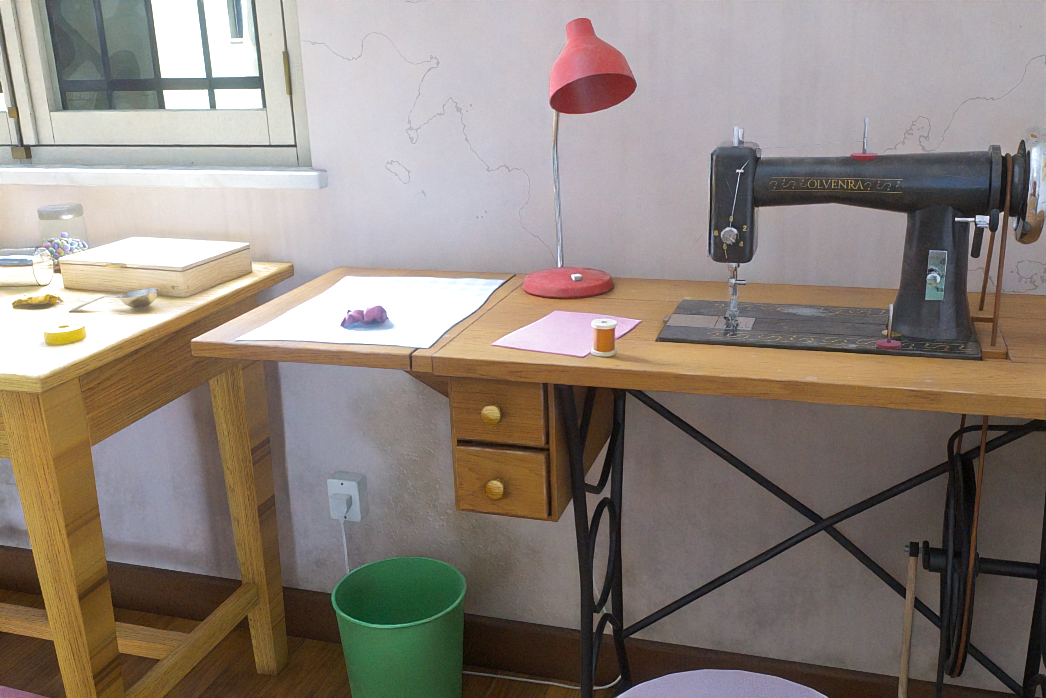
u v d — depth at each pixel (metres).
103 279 1.615
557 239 1.550
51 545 1.378
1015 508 1.556
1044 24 1.359
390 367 1.275
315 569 2.000
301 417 1.904
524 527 1.828
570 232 1.642
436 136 1.663
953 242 1.206
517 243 1.674
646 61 1.528
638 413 1.698
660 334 1.285
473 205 1.678
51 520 1.363
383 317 1.382
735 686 1.077
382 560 1.796
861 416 1.587
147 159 1.883
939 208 1.195
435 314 1.423
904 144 1.454
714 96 1.513
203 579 2.080
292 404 1.902
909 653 1.519
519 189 1.646
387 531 1.921
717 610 1.760
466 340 1.306
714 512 1.709
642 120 1.555
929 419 1.556
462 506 1.333
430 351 1.268
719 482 1.690
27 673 1.960
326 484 1.932
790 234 1.538
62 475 1.346
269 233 1.810
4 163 1.983
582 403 1.400
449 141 1.658
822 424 1.609
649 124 1.554
